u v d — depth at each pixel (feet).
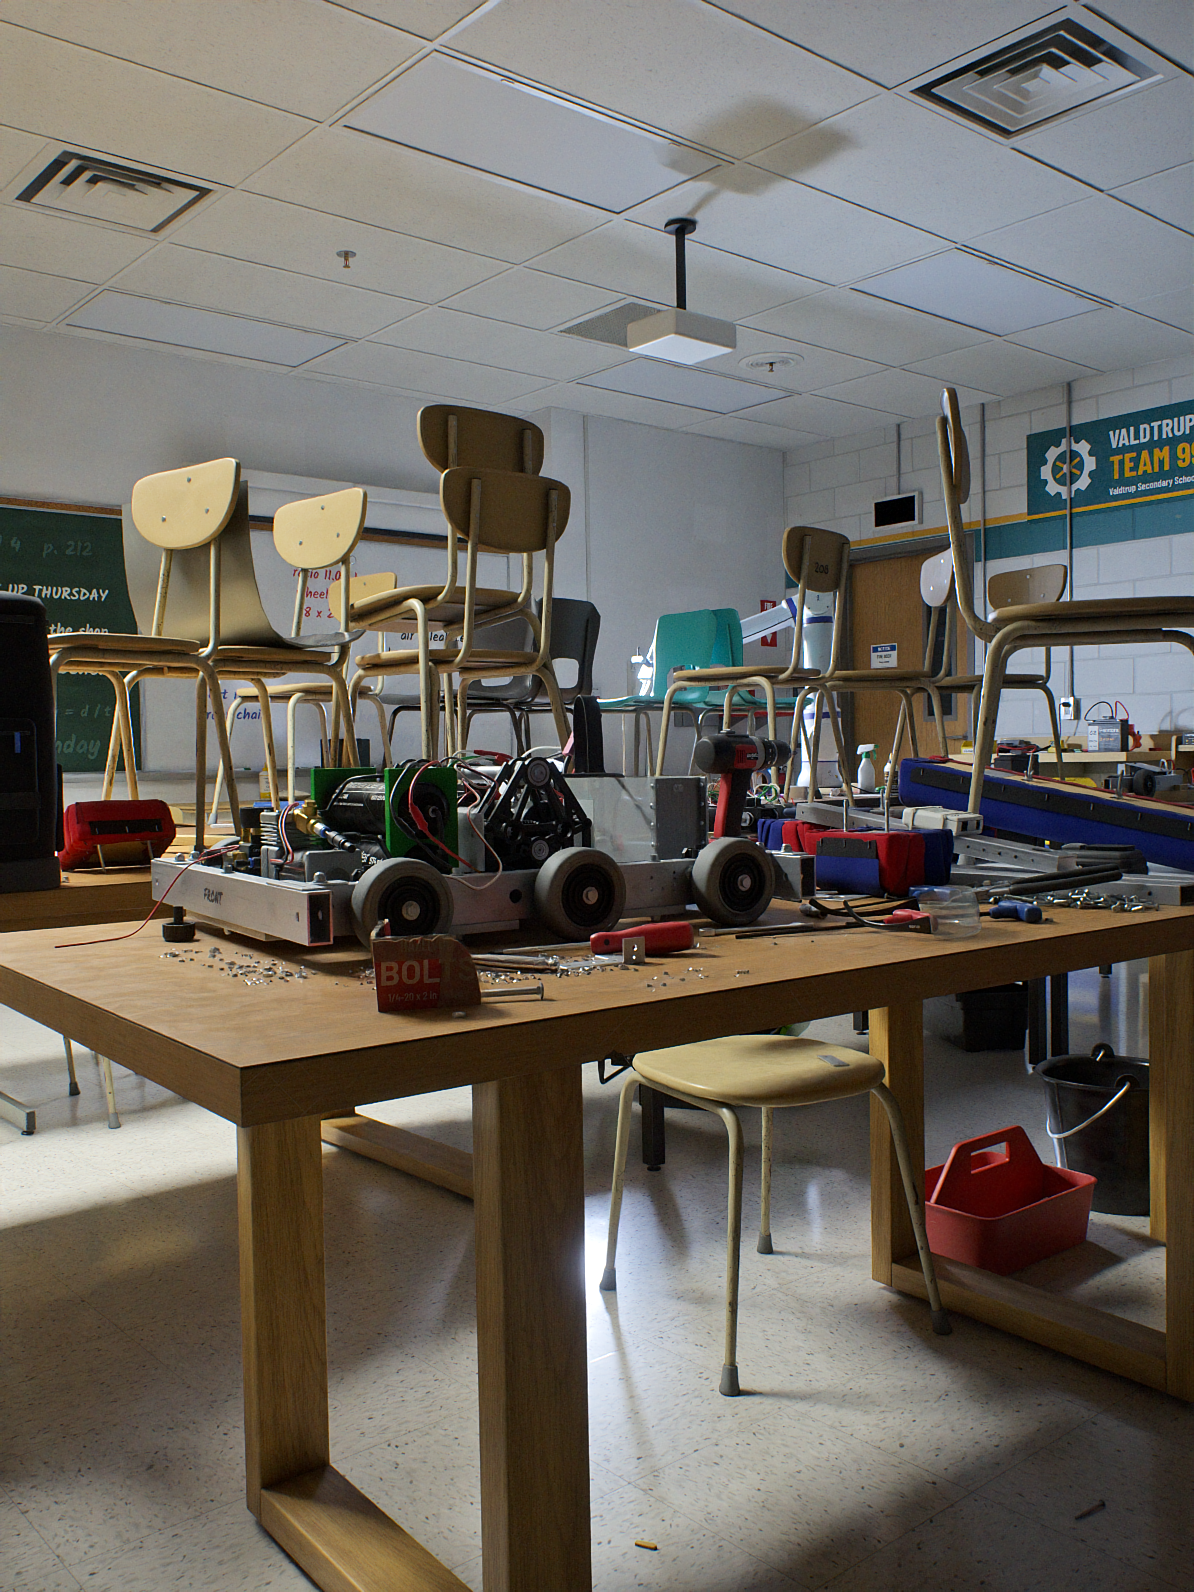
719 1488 5.711
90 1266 8.372
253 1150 5.387
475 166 14.957
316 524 10.106
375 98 13.313
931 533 26.658
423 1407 6.473
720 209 16.285
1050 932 4.845
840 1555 5.220
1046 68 13.277
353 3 11.699
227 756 8.587
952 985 4.408
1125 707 23.733
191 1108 12.148
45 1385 6.777
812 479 28.886
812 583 12.062
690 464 27.695
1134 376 23.396
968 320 20.676
